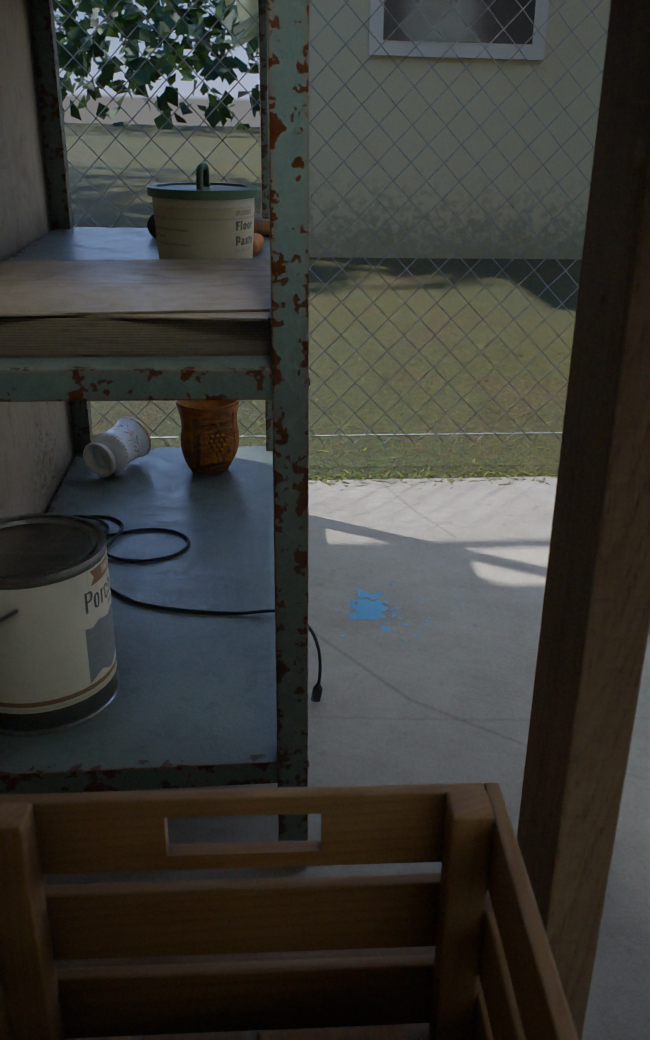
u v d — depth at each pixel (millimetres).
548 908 648
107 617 1047
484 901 552
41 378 807
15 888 525
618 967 928
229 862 559
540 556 1775
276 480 861
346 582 1662
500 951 530
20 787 969
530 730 682
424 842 562
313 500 2001
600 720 587
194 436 1701
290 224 774
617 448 515
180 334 850
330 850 560
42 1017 565
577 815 615
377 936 590
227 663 1160
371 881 576
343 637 1490
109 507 1594
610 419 515
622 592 552
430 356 3171
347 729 1271
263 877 1026
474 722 1292
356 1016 616
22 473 1443
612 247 507
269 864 561
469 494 2051
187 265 1081
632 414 508
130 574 1371
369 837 558
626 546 540
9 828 511
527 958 457
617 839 1091
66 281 971
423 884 575
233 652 1184
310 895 573
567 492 589
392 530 1869
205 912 573
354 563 1731
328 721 1287
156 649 1186
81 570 984
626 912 992
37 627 972
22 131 1485
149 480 1711
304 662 940
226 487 1688
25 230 1492
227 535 1502
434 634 1505
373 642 1478
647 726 1292
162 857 554
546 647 640
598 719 586
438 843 563
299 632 926
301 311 803
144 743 1013
